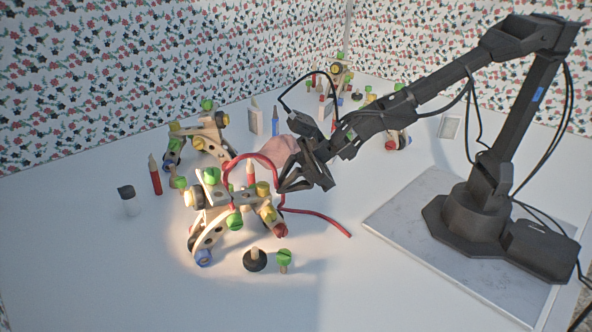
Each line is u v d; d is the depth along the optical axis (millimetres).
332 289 639
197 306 605
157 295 622
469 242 717
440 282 656
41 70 888
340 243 738
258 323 579
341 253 714
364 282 653
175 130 906
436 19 1376
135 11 988
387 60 1607
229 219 643
